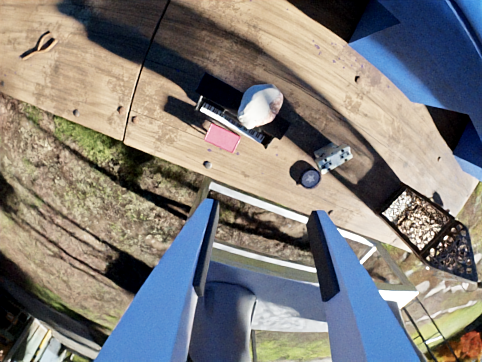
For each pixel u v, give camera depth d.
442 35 0.097
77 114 0.269
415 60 0.163
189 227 0.052
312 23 0.237
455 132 0.330
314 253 0.059
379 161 0.358
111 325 1.895
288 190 0.375
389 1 0.104
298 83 0.284
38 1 0.140
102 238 1.136
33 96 0.232
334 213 0.411
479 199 1.243
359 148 0.342
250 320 0.479
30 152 0.785
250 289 0.520
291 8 0.225
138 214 1.051
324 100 0.299
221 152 0.332
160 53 0.246
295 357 2.742
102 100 0.268
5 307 1.988
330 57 0.264
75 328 2.218
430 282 1.936
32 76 0.213
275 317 0.626
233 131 0.316
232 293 0.477
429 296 2.251
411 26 0.116
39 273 1.369
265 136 0.253
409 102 0.299
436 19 0.086
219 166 0.344
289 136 0.326
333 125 0.320
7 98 0.584
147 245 1.175
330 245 0.053
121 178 0.938
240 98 0.208
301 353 2.598
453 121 0.317
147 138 0.309
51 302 1.727
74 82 0.242
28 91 0.224
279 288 0.528
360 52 0.237
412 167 0.370
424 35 0.115
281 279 0.506
